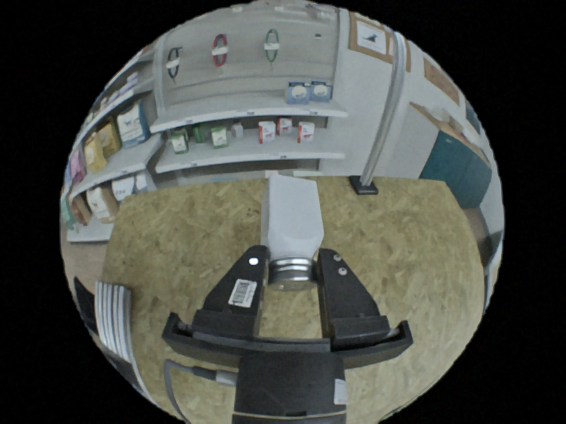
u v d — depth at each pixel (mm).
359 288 126
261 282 129
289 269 144
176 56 534
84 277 913
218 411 165
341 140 1254
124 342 185
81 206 955
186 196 420
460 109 823
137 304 263
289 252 151
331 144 1025
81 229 1057
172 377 193
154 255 327
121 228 356
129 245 333
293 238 152
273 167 1358
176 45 512
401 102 983
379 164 1451
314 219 166
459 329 221
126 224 364
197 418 134
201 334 92
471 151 851
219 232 368
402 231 388
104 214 1044
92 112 436
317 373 65
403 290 306
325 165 1423
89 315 490
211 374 77
